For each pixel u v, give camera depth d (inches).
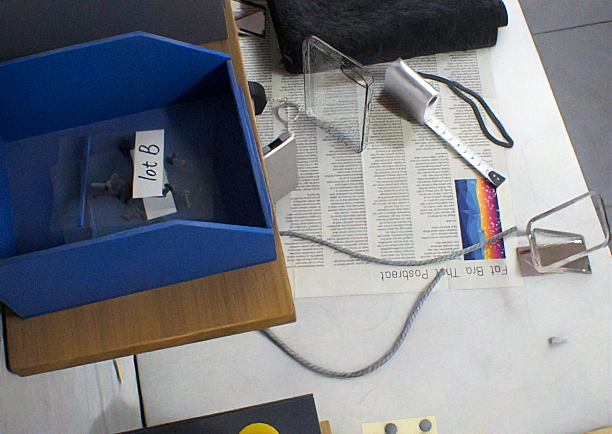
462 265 33.35
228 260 17.04
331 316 32.69
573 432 30.86
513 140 35.42
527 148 35.27
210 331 17.22
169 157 17.92
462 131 35.58
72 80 17.18
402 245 33.70
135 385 31.60
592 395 31.36
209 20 18.97
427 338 32.30
